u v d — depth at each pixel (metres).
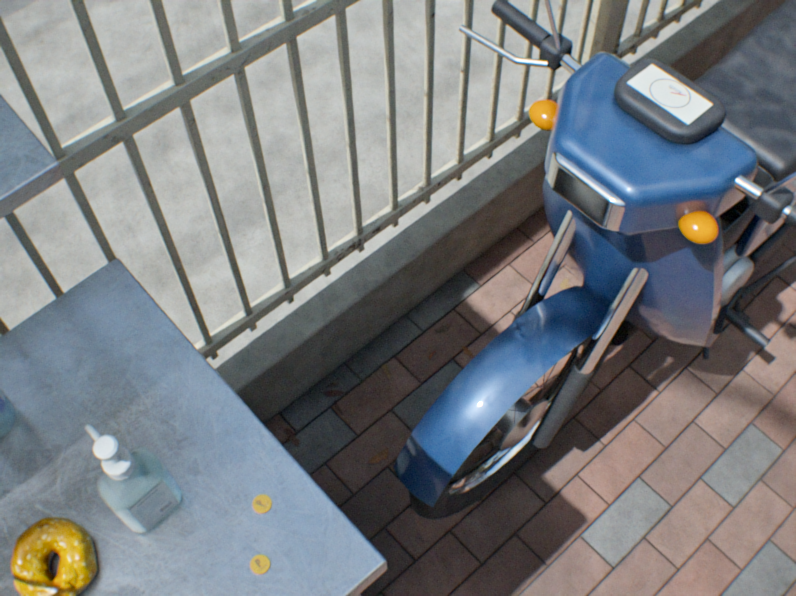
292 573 1.017
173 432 1.121
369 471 2.008
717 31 2.489
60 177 0.842
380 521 1.940
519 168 2.189
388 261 2.041
